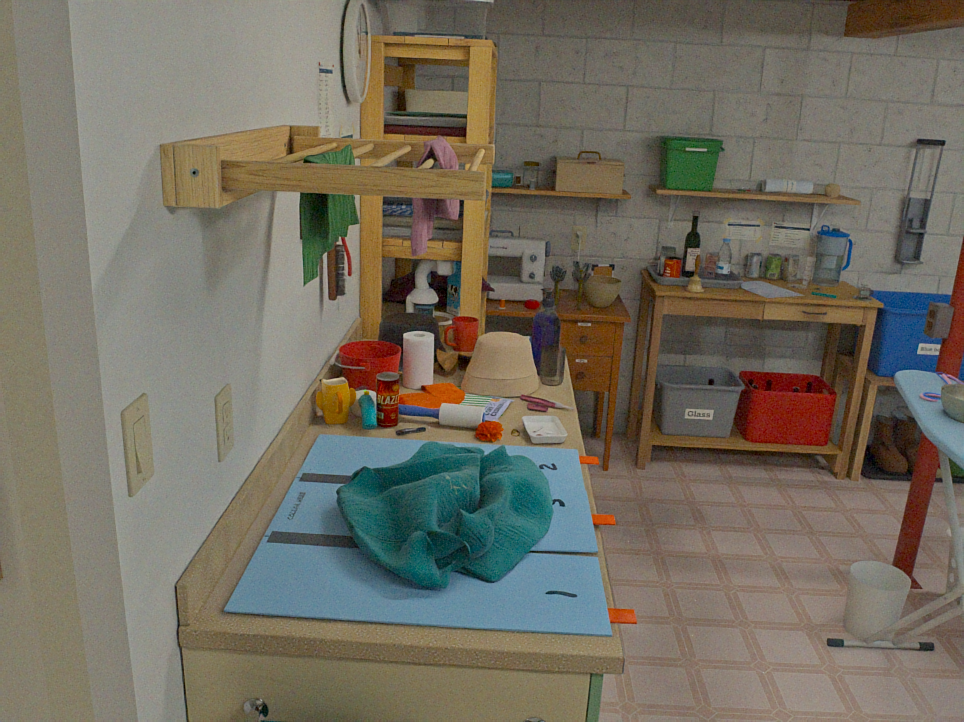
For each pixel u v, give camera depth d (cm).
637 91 387.2
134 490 105.0
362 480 159.8
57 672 108.5
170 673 121.4
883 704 246.1
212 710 127.7
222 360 138.4
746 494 377.2
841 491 383.9
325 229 121.9
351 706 126.5
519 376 221.3
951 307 278.0
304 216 119.0
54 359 95.2
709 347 423.1
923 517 301.2
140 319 105.6
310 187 111.2
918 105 384.2
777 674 258.2
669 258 387.4
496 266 414.5
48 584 104.4
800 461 414.5
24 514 101.5
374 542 143.2
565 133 394.2
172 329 116.3
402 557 136.2
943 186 394.7
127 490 104.3
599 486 378.9
